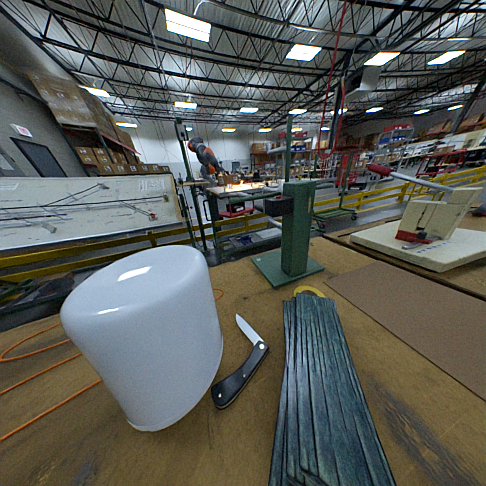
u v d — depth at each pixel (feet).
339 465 0.492
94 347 0.451
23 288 5.700
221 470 0.608
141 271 0.590
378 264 1.535
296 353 0.715
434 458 0.631
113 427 0.729
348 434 0.532
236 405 0.724
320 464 0.493
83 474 0.656
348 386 0.619
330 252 1.807
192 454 0.639
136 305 0.449
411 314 1.059
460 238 1.669
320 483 0.475
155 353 0.504
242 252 7.539
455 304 1.129
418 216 1.746
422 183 1.695
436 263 1.364
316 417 0.557
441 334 0.956
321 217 9.483
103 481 0.636
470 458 0.641
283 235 1.350
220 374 0.822
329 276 1.429
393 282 1.313
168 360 0.538
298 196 1.106
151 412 0.599
